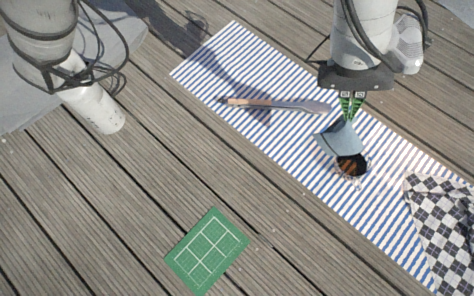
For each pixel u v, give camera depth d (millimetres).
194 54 979
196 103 907
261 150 842
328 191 789
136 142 863
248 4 1059
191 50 987
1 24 1056
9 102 904
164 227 767
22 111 901
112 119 829
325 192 788
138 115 897
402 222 754
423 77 920
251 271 721
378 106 885
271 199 788
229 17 1038
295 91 913
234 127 871
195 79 940
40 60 490
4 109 899
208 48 983
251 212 776
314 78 929
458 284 694
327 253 732
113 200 799
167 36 1013
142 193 804
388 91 904
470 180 792
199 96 915
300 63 954
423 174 799
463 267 708
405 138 844
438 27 996
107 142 865
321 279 709
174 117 891
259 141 852
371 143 840
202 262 730
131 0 1085
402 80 918
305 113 882
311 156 831
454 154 821
